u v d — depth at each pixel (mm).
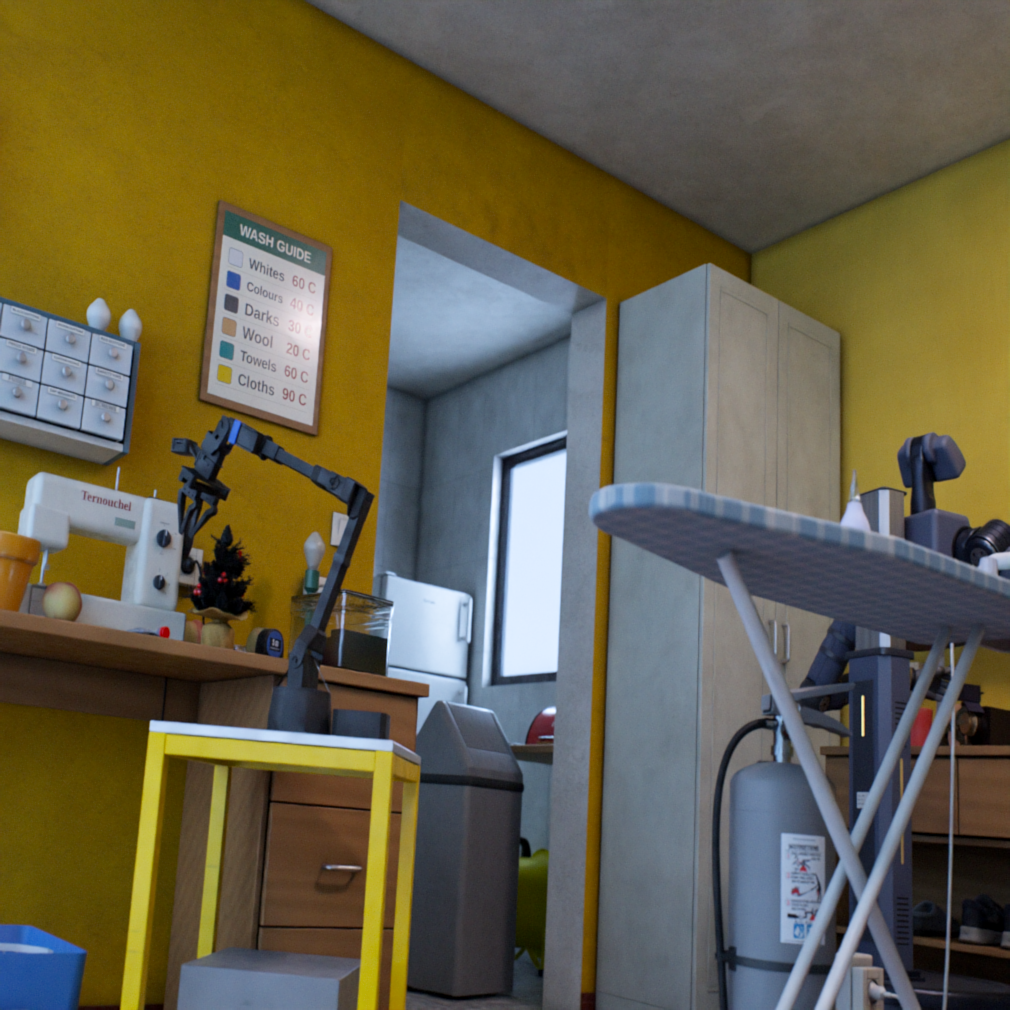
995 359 3816
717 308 3889
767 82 3715
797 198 4360
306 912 2606
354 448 3466
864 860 2900
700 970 3504
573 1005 3818
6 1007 2065
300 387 3356
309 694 2296
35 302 2911
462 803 4107
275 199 3384
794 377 4122
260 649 2708
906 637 2323
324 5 3538
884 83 3671
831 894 1878
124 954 2881
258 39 3405
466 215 3841
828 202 4368
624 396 4150
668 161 4194
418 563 6601
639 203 4392
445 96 3838
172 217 3172
